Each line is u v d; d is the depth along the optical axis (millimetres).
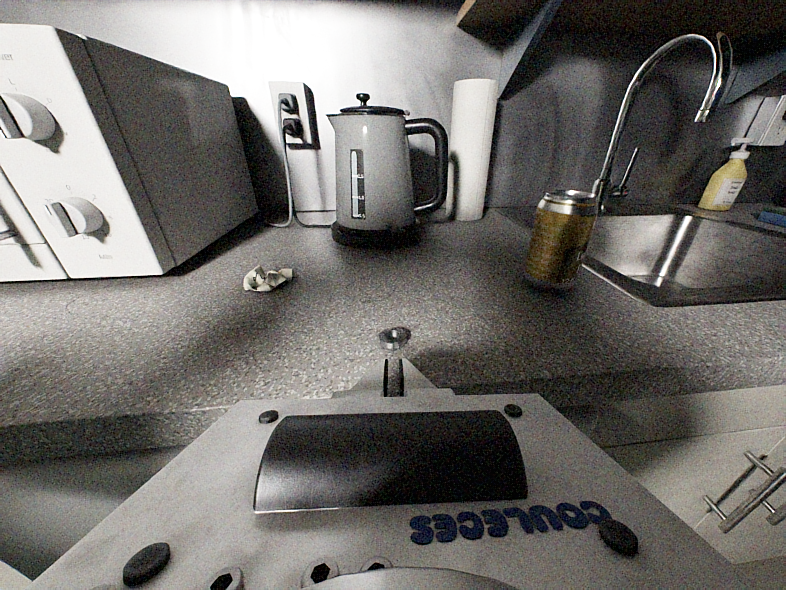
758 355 267
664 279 787
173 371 244
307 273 416
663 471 429
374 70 624
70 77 274
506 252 497
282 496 61
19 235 332
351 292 367
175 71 414
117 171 315
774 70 645
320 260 459
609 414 343
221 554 51
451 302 347
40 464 232
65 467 231
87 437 211
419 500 63
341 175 483
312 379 237
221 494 65
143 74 356
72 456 237
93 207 323
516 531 56
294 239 549
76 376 238
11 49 260
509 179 768
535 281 368
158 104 378
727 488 485
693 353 269
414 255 481
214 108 512
